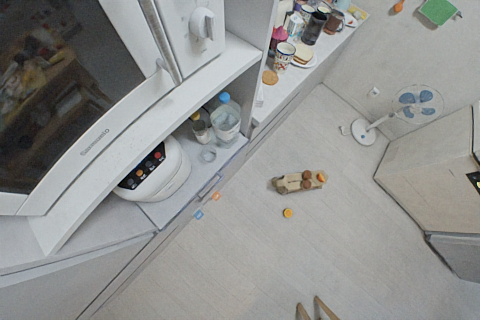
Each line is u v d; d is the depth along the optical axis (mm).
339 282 1177
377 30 986
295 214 1336
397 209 1371
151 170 442
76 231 287
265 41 291
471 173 641
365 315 1083
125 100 206
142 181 432
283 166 1452
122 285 816
